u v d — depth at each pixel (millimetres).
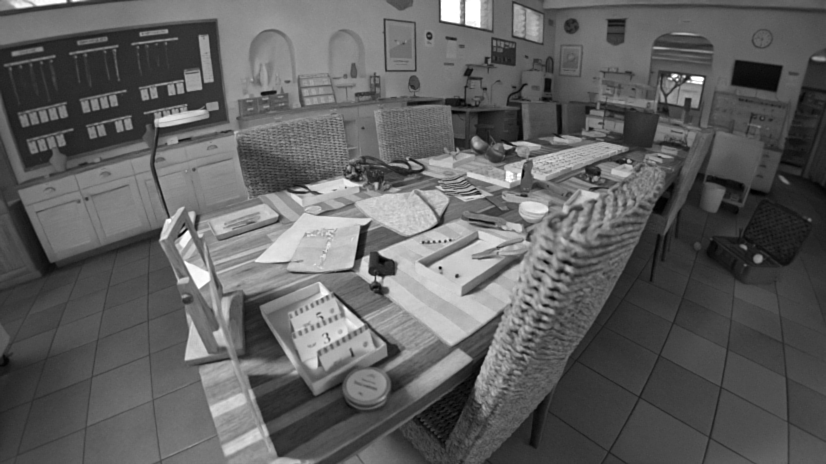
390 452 1000
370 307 576
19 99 1643
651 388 1125
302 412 377
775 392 953
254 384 413
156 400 1108
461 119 5034
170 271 2061
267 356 463
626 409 1059
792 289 1573
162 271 2059
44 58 1671
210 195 2822
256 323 532
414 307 572
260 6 2682
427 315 551
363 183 1192
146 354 1338
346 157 1378
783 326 1289
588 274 318
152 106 2402
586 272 298
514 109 4864
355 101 3443
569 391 1183
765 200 1815
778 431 802
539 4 5295
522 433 1038
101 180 2114
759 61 3312
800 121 6008
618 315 1574
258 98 2919
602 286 390
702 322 1434
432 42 4152
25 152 1791
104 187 2147
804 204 3262
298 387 414
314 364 449
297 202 1069
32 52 1593
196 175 2665
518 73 5563
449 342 490
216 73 2673
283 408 380
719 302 1563
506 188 1161
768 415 872
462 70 4683
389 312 564
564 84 6231
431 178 1276
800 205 3215
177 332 1504
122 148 2361
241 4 2563
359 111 3393
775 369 1056
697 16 3781
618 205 339
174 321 1582
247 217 949
